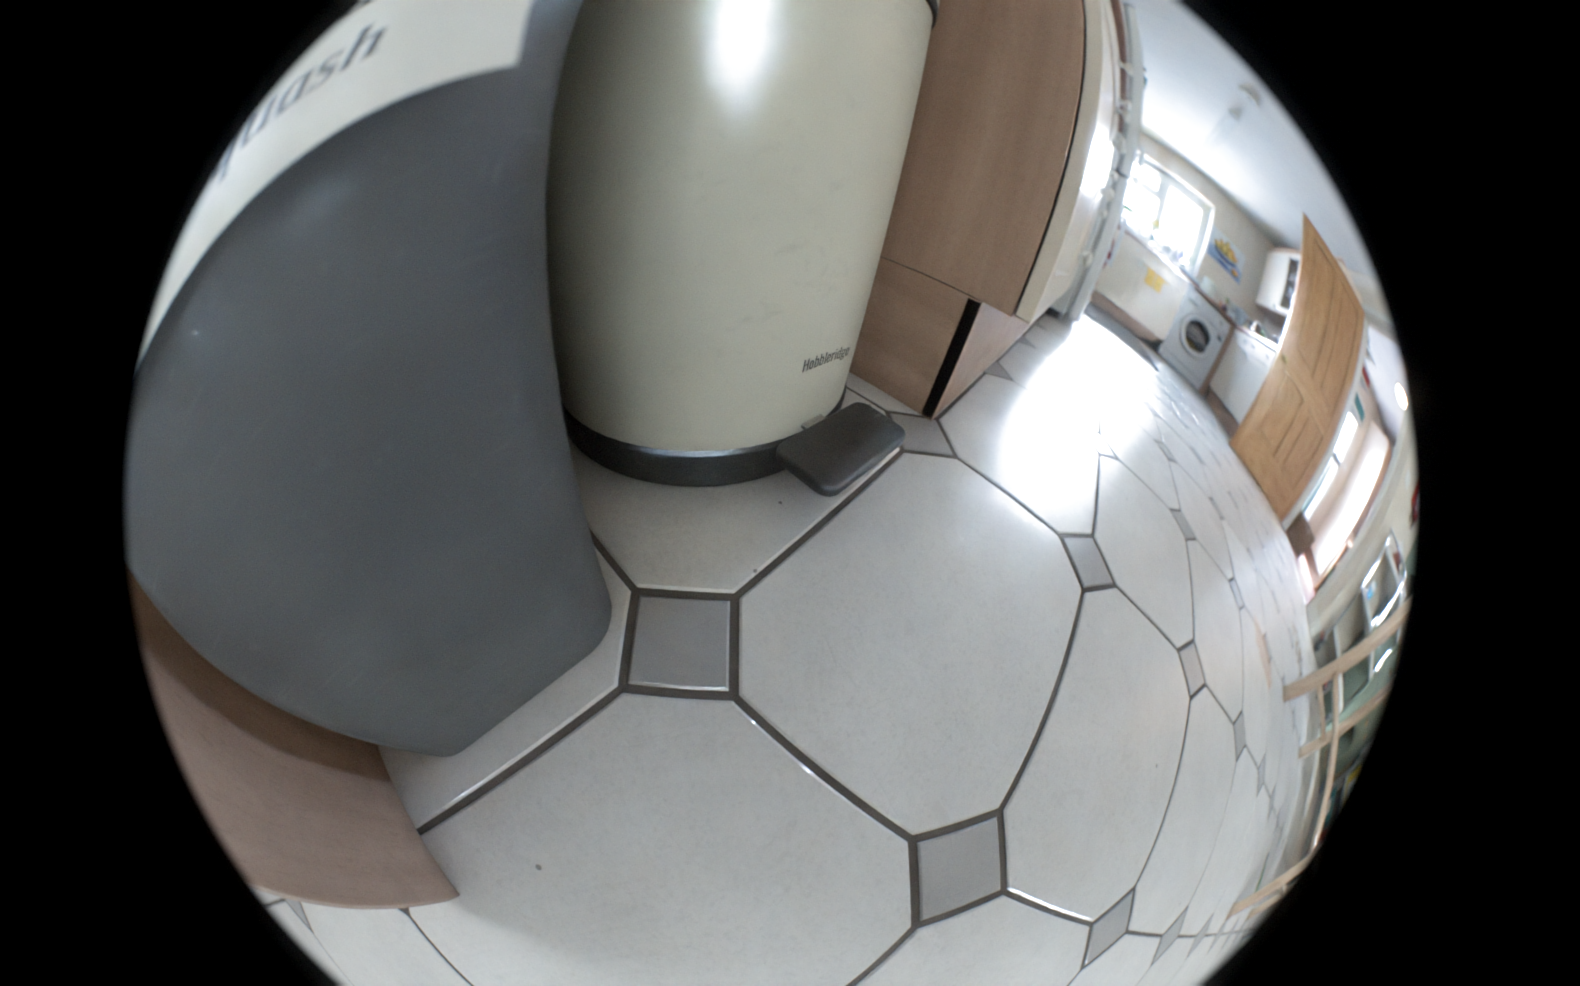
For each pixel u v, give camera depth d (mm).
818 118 120
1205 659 219
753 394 246
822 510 299
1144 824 115
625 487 289
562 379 259
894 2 56
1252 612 269
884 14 65
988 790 167
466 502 84
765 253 174
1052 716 199
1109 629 249
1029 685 216
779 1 56
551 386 101
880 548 282
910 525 301
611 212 147
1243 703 158
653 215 149
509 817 126
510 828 121
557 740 166
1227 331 1284
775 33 75
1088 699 205
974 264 277
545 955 65
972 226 255
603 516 269
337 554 51
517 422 87
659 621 224
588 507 272
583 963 69
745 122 115
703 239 161
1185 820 93
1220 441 972
